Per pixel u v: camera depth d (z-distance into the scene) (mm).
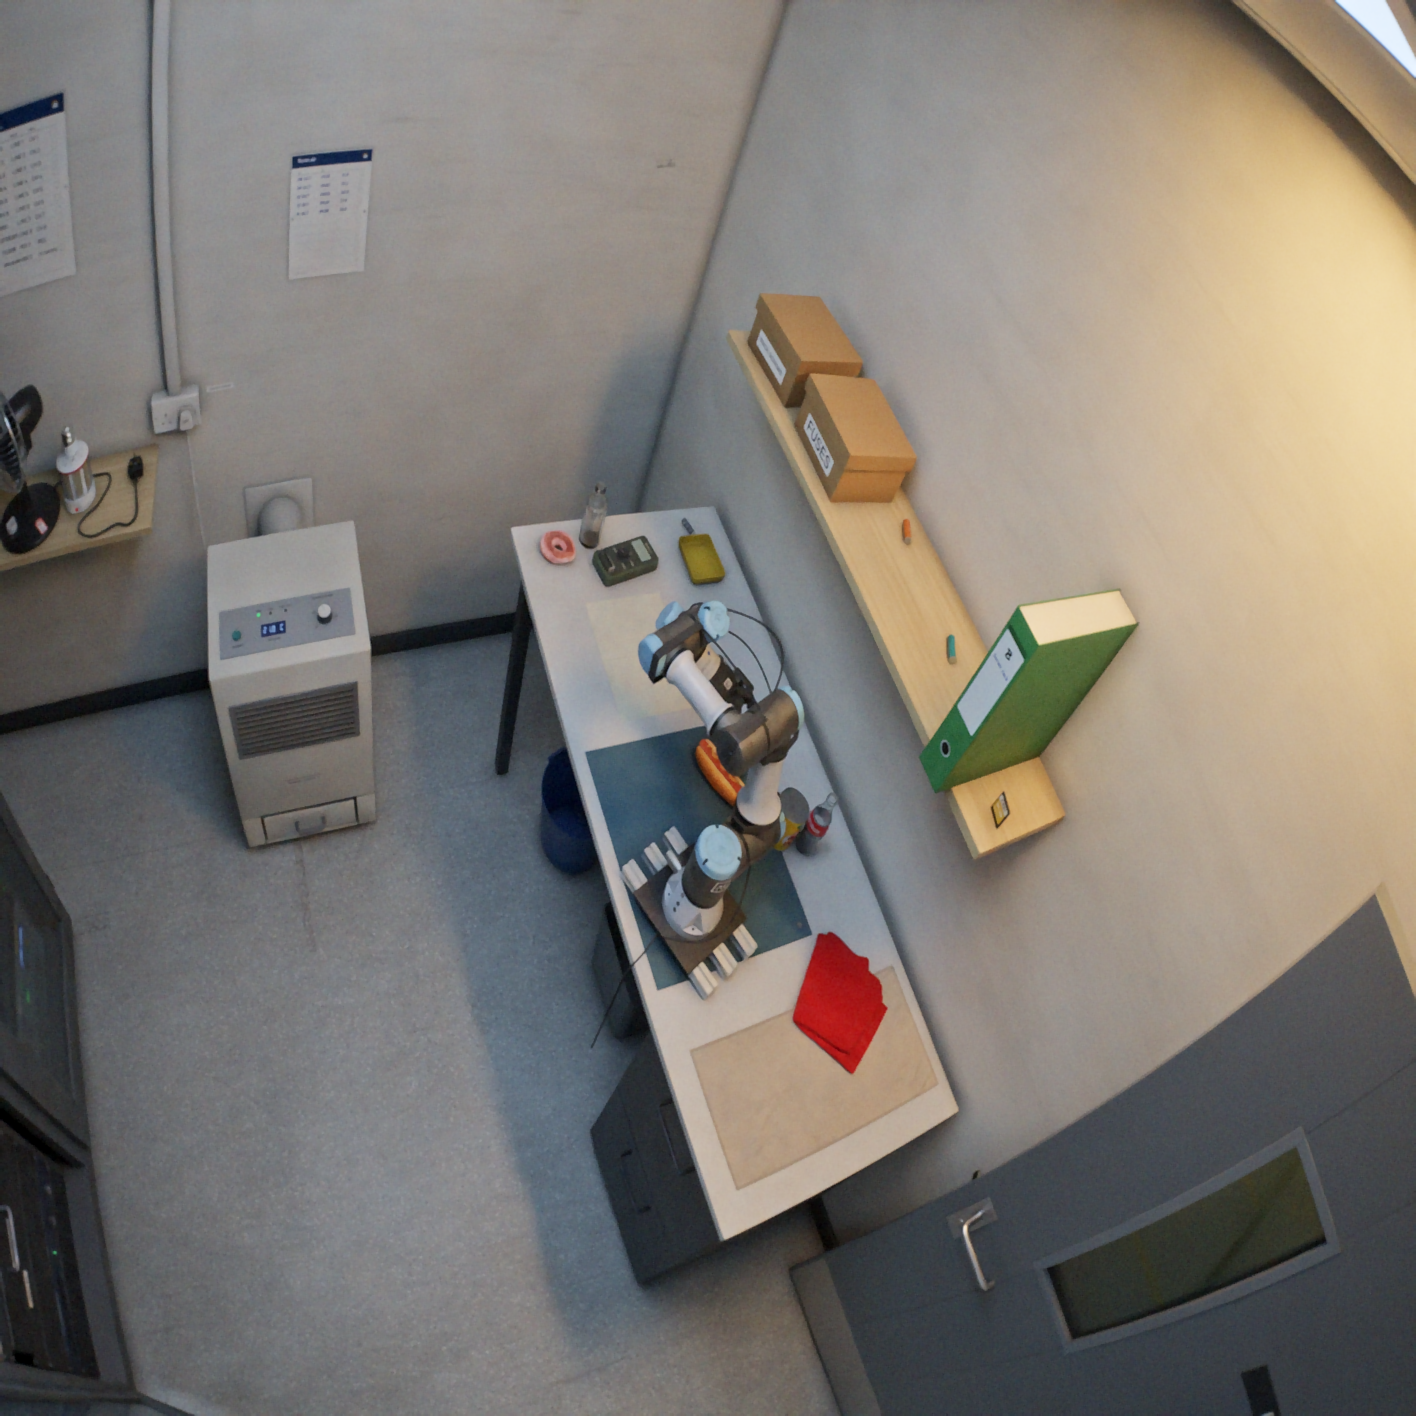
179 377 1830
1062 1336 1334
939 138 1505
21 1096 1362
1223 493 1098
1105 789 1385
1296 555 994
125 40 1185
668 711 2082
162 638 2407
